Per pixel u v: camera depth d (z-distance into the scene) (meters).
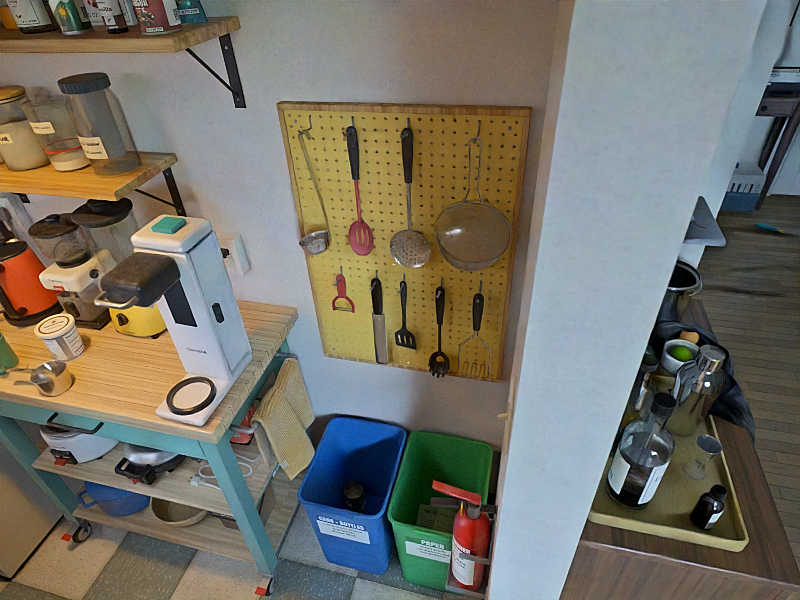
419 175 1.143
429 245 1.220
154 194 1.409
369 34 1.010
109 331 1.459
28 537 1.826
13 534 1.767
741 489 0.978
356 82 1.075
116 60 1.189
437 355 1.452
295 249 1.398
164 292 0.988
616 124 0.395
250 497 1.444
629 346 0.519
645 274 0.466
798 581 0.841
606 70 0.374
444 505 1.030
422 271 1.304
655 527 0.899
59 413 1.349
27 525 1.816
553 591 0.870
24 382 1.307
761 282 2.963
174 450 1.312
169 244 1.003
